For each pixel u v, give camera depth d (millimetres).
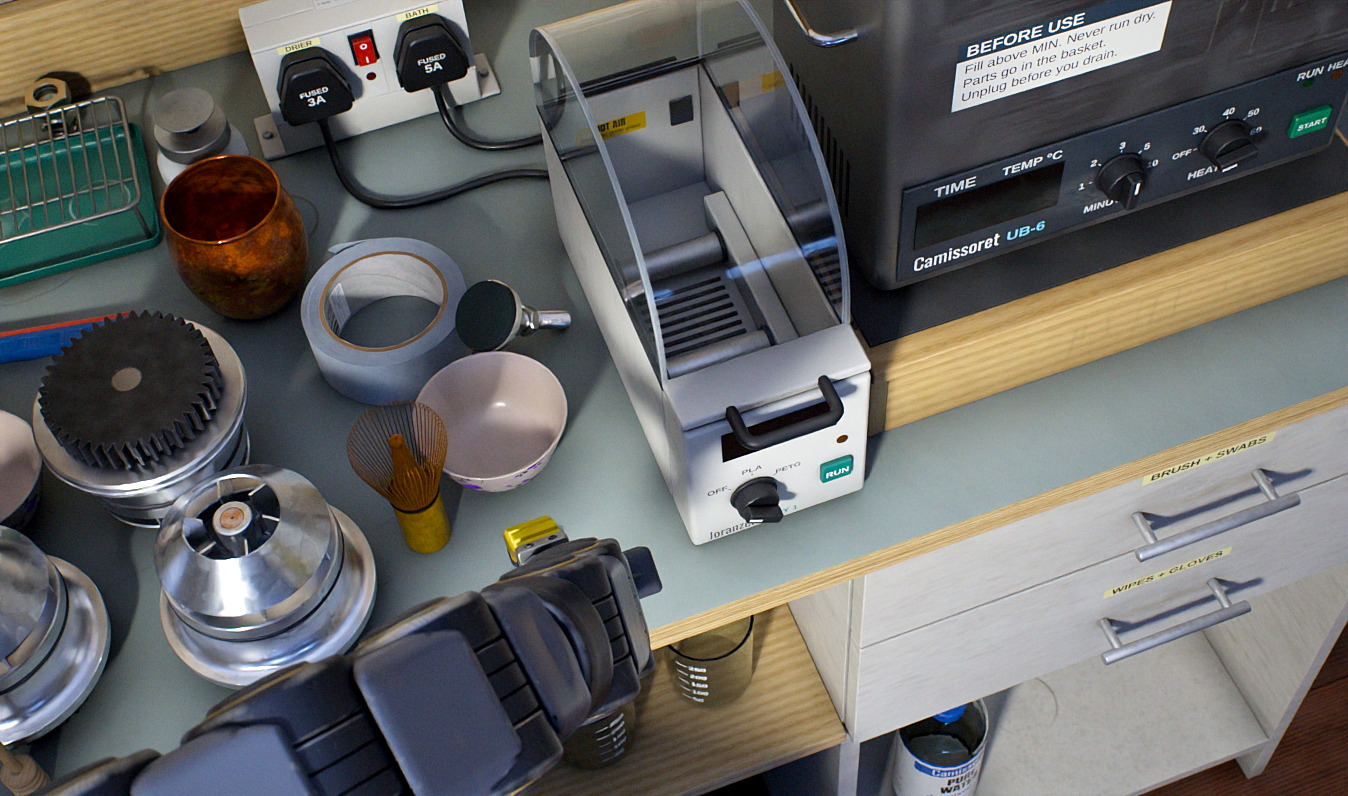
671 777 1347
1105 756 1817
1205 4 962
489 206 1249
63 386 1028
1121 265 1095
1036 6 913
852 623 1223
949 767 1652
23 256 1238
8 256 1239
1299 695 1738
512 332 1105
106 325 1054
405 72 1227
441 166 1274
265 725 443
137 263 1232
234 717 445
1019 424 1118
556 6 1369
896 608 1195
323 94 1215
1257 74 1030
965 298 1082
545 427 1116
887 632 1220
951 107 953
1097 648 1388
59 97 1279
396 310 1196
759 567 1065
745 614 1072
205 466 1026
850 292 1089
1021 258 1099
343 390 1148
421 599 1063
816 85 1046
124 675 1042
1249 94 1038
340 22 1208
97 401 1020
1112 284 1086
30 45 1281
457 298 1142
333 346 1123
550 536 838
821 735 1362
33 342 1180
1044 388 1133
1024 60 943
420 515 1045
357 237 1237
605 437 1127
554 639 542
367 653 492
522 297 1198
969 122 969
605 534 1084
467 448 1117
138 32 1306
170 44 1325
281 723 446
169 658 1047
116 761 436
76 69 1312
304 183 1270
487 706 489
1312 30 1016
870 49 929
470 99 1302
